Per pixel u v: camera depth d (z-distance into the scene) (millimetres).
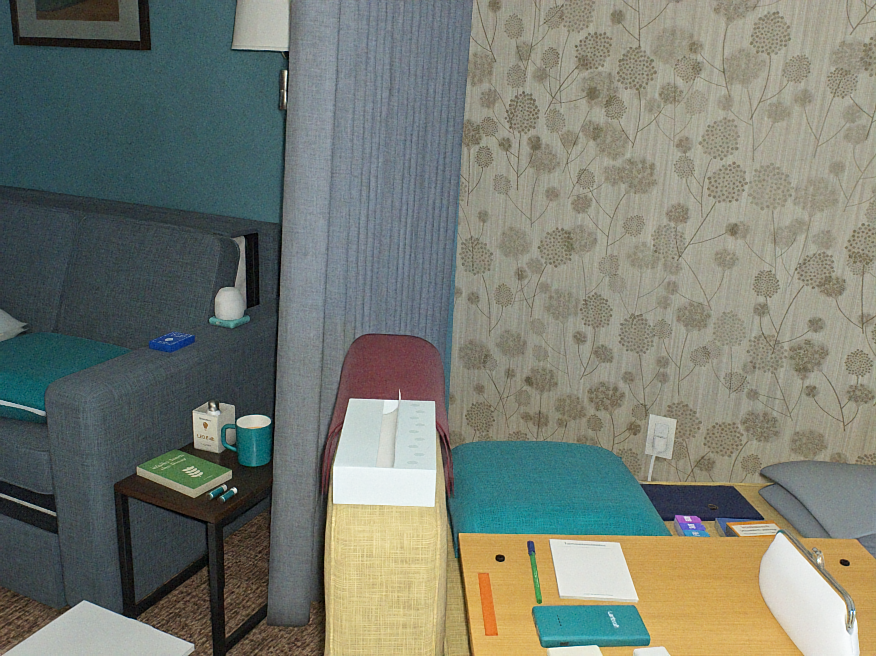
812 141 1897
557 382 2318
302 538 1853
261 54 2467
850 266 1927
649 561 1216
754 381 2086
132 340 2381
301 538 1852
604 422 2287
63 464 1831
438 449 1229
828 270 1949
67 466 1827
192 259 2322
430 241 2123
